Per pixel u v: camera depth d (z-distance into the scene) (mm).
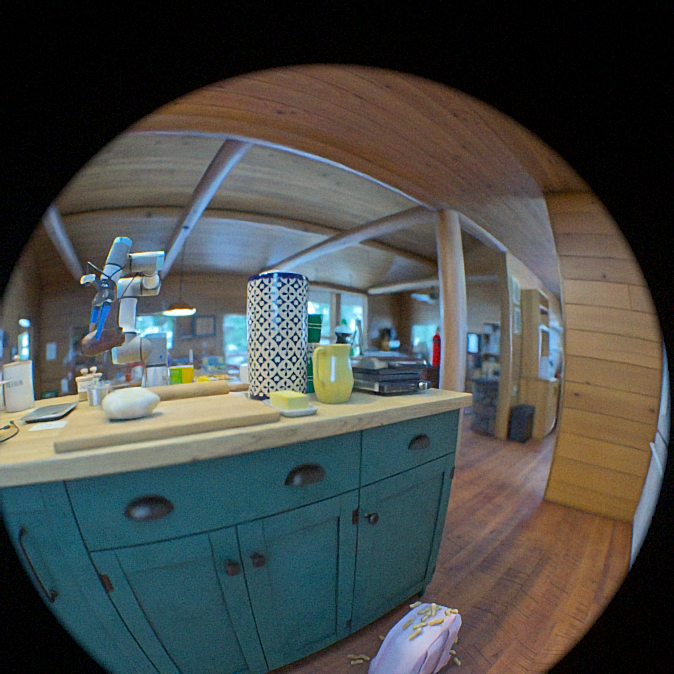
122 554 449
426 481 974
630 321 1193
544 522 1620
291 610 728
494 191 1752
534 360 3409
